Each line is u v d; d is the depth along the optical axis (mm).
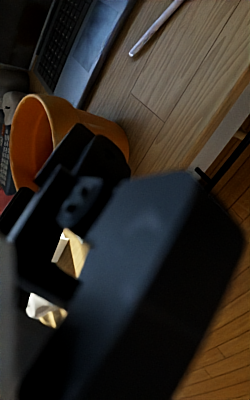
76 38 376
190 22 246
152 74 297
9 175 565
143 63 304
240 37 212
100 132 295
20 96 473
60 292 50
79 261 483
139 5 291
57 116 242
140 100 317
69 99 410
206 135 270
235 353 998
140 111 320
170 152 297
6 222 107
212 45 235
